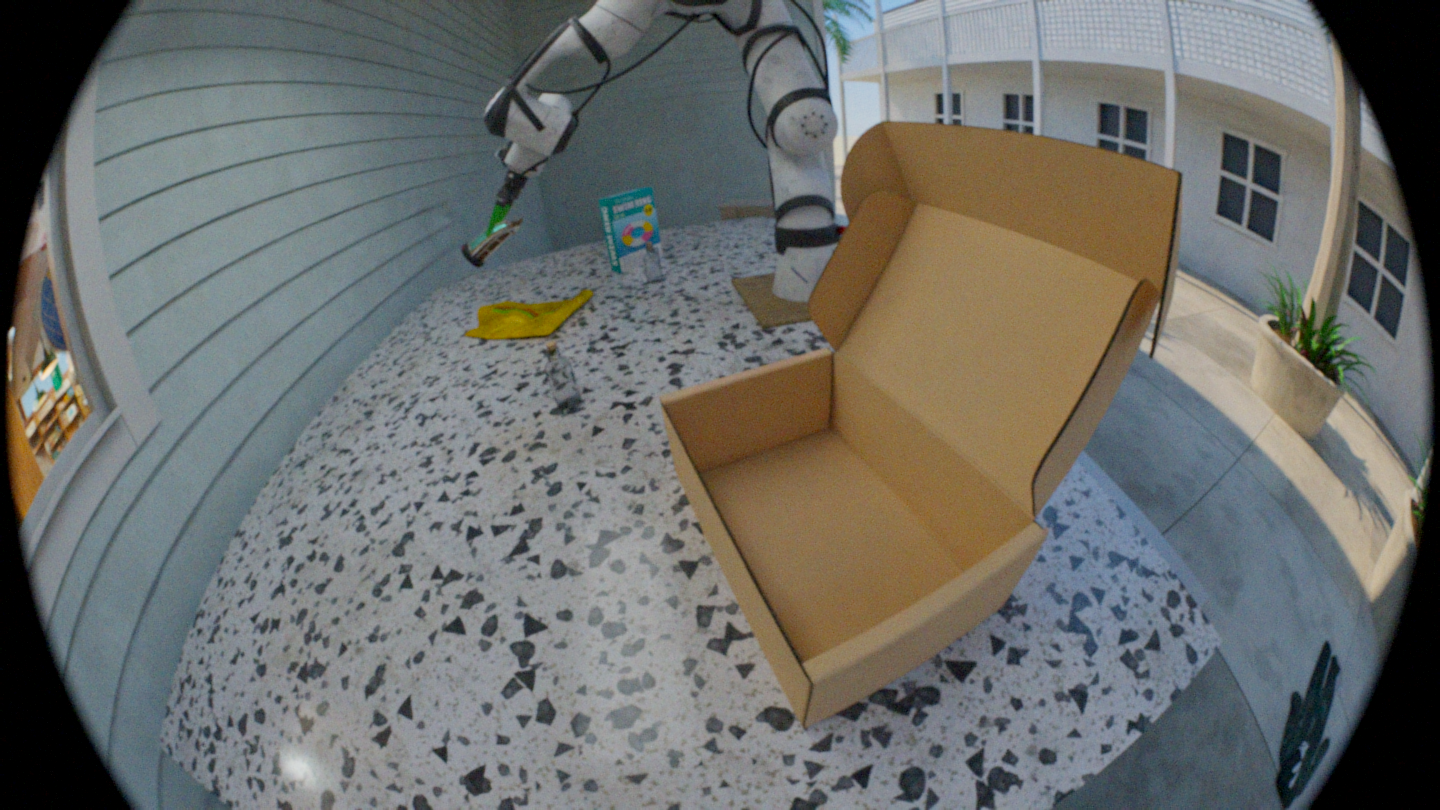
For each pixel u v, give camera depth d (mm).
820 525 407
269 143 563
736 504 443
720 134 3783
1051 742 194
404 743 231
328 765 188
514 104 624
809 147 631
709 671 302
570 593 371
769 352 702
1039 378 273
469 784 213
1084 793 531
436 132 1585
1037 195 256
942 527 361
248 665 243
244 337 571
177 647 222
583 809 209
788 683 252
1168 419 1567
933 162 339
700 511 391
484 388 715
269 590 343
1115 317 225
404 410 690
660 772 235
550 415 620
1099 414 220
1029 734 206
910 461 388
